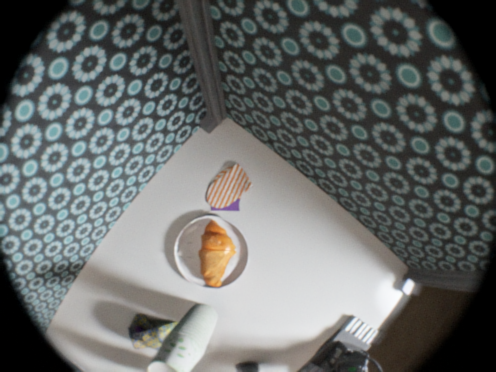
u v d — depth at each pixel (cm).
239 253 59.3
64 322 51.4
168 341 30.8
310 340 53.0
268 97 45.1
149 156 56.4
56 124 25.7
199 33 34.1
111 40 24.6
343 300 55.9
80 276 56.8
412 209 36.8
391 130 27.7
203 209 62.9
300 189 64.2
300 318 55.0
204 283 57.2
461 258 31.0
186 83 48.4
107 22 21.5
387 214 46.1
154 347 46.7
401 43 16.2
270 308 55.9
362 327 50.6
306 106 38.8
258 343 53.1
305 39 25.7
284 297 56.7
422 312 117.9
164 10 27.8
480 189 18.9
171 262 59.1
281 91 40.2
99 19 19.9
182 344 30.5
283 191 64.1
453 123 17.7
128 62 30.8
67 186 35.7
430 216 33.2
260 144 67.6
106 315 53.9
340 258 59.1
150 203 63.3
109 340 51.4
